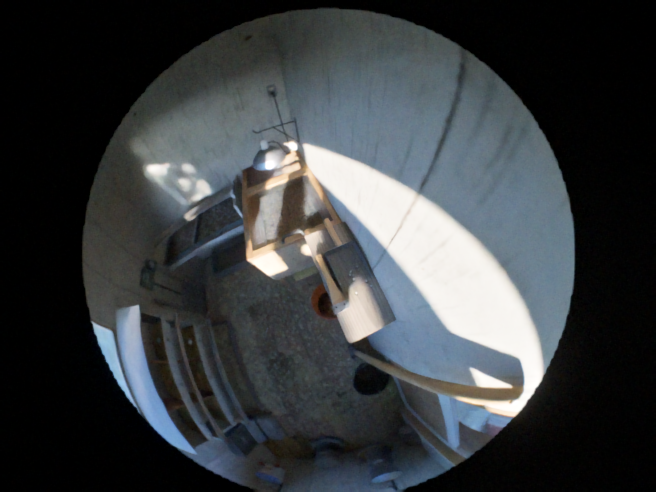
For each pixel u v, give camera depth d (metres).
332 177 0.617
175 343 0.739
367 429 0.834
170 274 1.013
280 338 1.351
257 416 0.880
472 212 0.134
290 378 1.167
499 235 0.101
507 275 0.096
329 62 0.171
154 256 0.804
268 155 0.860
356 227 0.594
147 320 0.481
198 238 1.055
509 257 0.090
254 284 1.597
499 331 0.104
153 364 0.350
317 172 0.819
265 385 1.118
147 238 0.746
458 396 0.127
